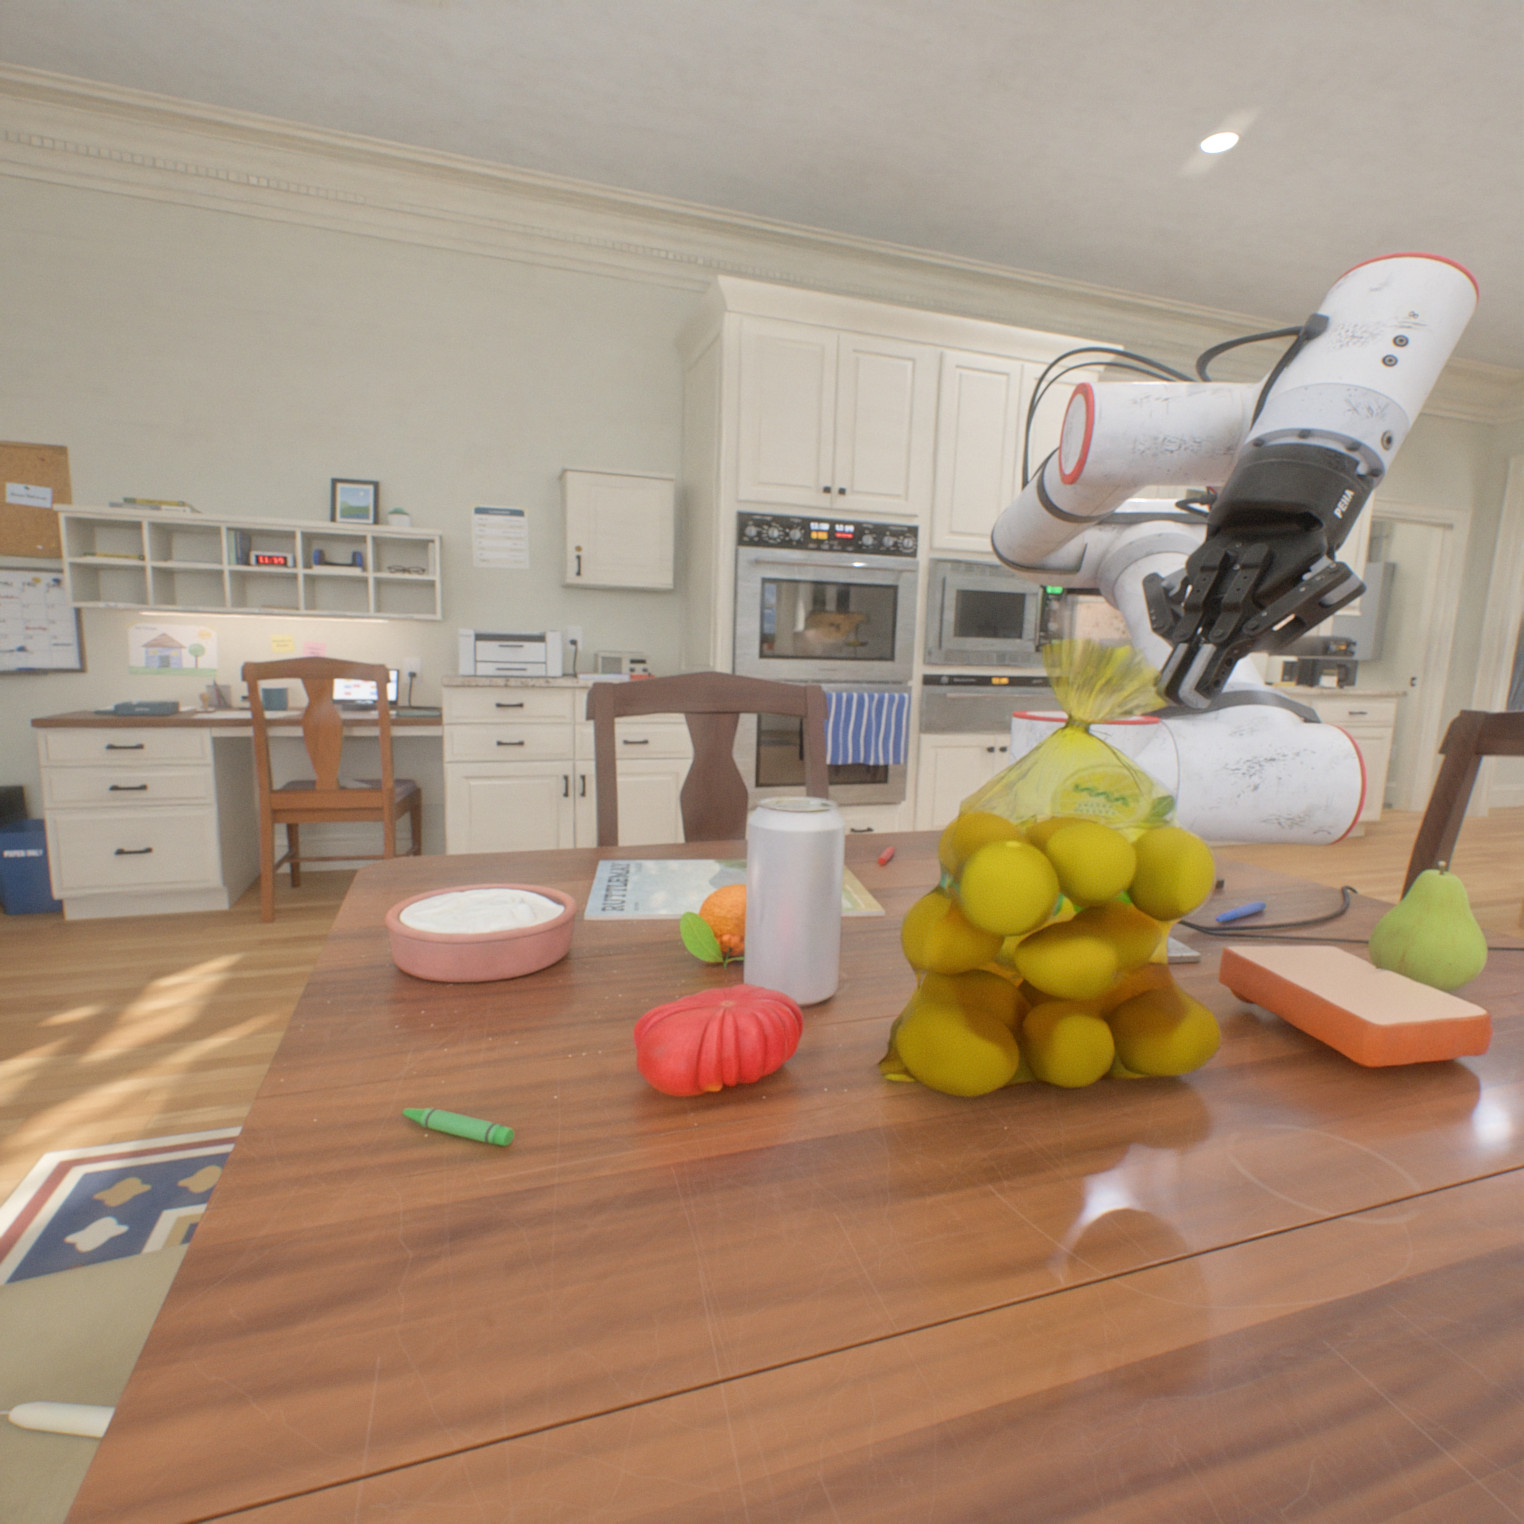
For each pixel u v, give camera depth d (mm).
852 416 3311
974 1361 294
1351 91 2590
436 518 3452
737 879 901
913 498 3438
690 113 2772
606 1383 282
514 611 3605
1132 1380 288
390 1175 390
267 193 3077
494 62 2554
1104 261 3722
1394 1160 421
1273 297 4043
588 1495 244
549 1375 284
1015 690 3717
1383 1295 330
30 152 2850
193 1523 235
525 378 3479
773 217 3417
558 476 3526
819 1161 408
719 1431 265
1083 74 2544
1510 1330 314
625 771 3261
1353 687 6207
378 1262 334
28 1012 2108
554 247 3418
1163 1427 270
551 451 3554
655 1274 331
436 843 3631
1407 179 3047
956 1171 403
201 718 2760
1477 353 4689
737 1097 466
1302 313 4217
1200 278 3863
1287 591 485
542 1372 285
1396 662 5918
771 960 575
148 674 3212
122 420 3066
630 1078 484
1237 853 4239
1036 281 3893
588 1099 460
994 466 3537
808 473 3280
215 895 2939
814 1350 297
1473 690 5451
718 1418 270
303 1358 288
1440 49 2407
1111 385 605
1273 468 489
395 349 3311
